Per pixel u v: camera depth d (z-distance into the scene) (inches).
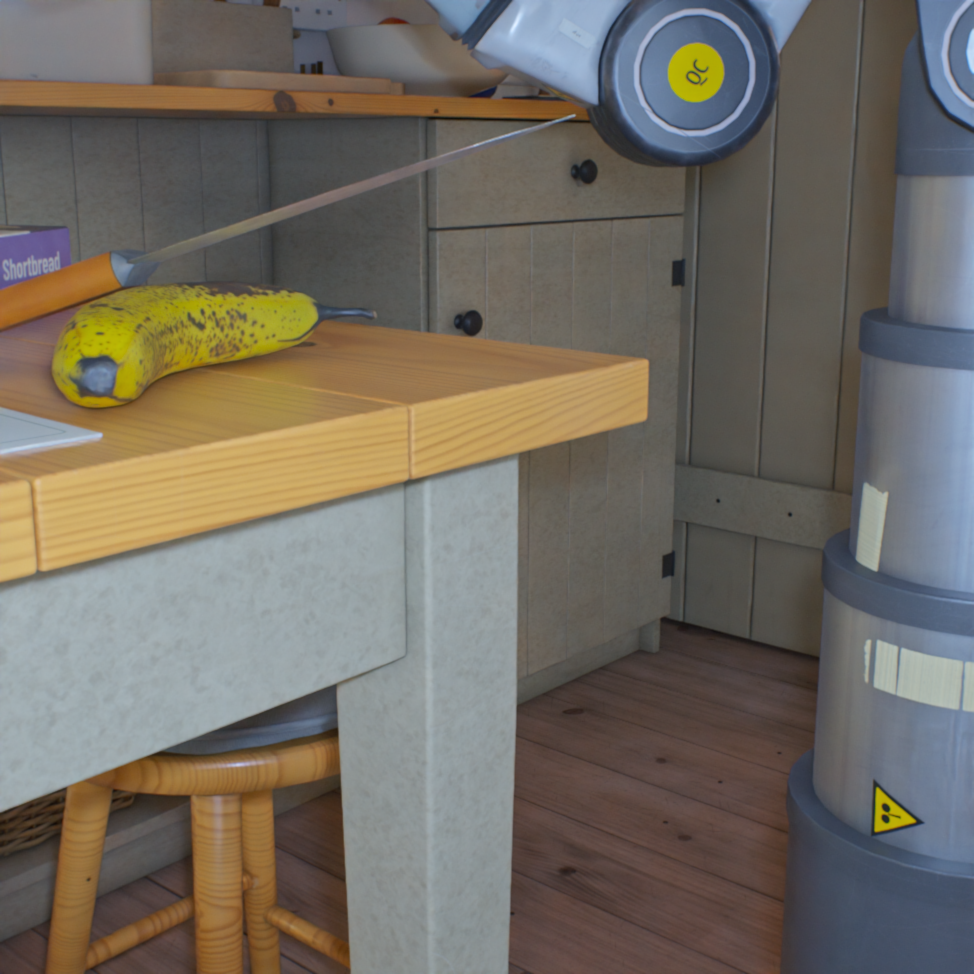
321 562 21.41
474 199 71.09
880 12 80.58
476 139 70.49
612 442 83.82
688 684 87.55
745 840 67.86
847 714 25.62
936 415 23.59
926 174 23.43
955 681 23.90
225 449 17.03
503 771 25.07
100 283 21.16
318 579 21.42
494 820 25.13
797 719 82.21
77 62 54.52
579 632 84.38
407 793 23.98
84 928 42.84
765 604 93.08
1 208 64.81
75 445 16.75
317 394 20.21
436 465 20.00
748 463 92.01
